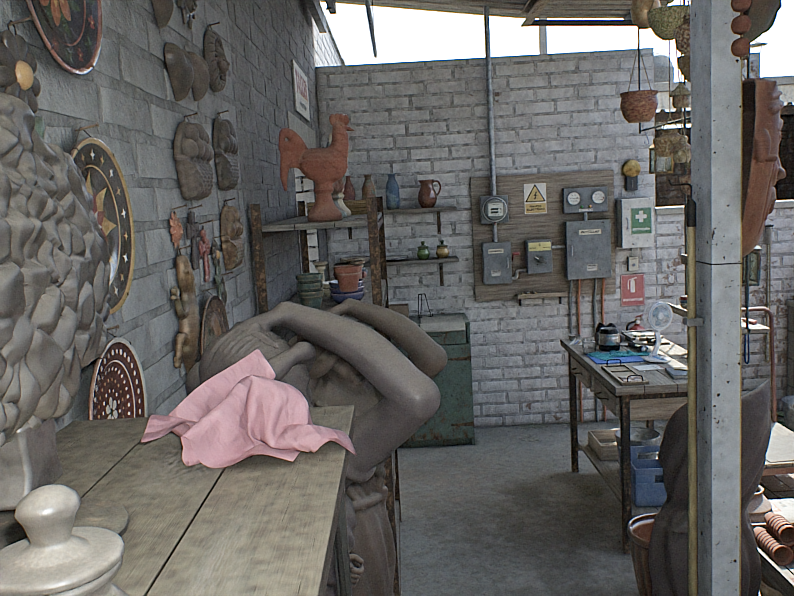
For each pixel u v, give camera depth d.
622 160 5.617
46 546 0.409
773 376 4.802
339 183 3.184
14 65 1.056
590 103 5.559
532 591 3.454
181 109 1.952
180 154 1.848
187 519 0.750
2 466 0.677
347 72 5.524
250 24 3.001
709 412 2.371
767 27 2.241
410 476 4.946
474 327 5.775
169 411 1.707
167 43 1.821
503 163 5.613
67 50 1.220
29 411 0.671
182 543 0.696
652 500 3.791
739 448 2.367
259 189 3.015
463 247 5.697
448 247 5.696
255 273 2.811
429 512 4.371
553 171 5.623
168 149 1.811
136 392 1.447
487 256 5.563
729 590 2.429
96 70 1.399
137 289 1.540
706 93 2.260
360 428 1.571
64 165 0.791
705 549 2.467
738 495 2.387
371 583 2.274
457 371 5.388
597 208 5.599
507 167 5.620
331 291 3.164
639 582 3.268
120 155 1.490
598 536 3.956
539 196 5.624
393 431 1.523
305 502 0.774
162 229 1.732
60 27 1.227
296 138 2.856
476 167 5.616
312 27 5.499
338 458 0.900
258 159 3.006
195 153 1.877
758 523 3.171
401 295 5.740
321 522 0.724
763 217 2.292
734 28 2.124
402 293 5.738
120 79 1.520
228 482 0.842
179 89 1.867
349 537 1.528
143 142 1.637
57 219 0.754
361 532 2.252
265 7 3.400
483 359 5.809
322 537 0.692
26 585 0.387
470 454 5.295
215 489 0.823
